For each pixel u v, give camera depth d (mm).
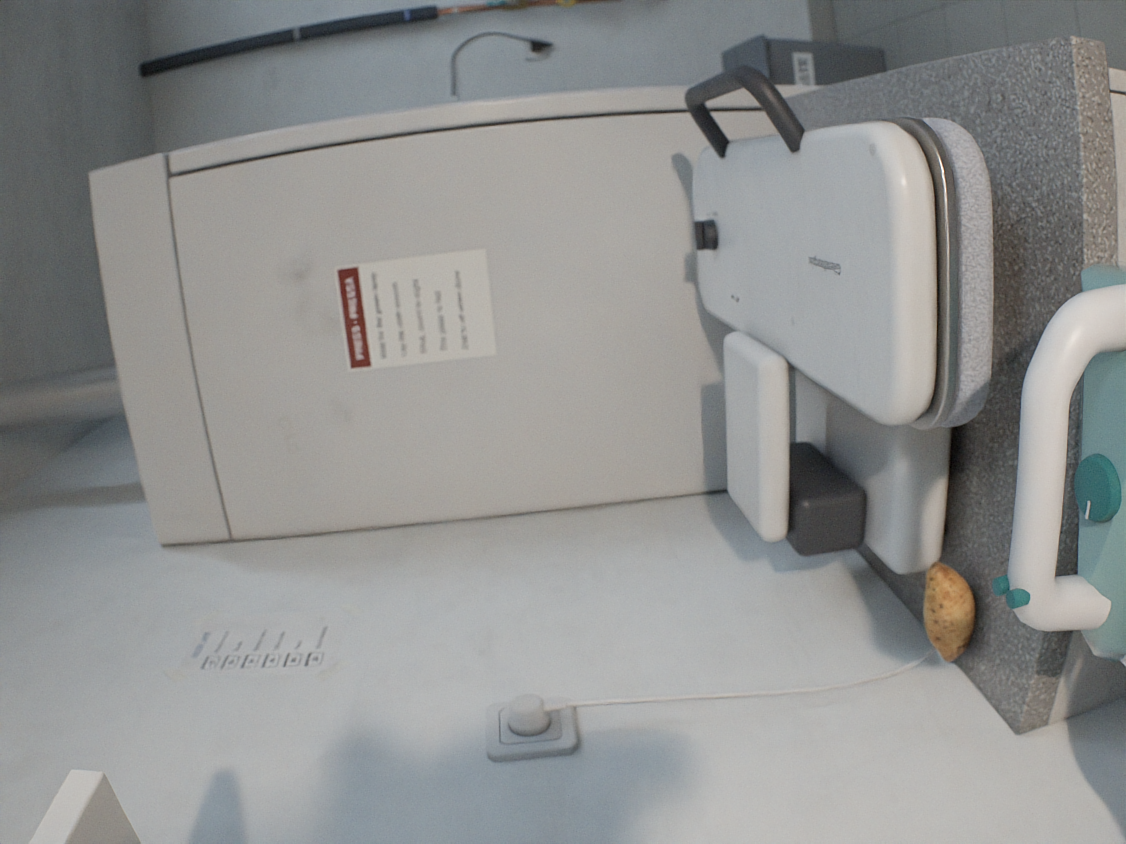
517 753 698
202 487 1195
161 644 925
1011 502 631
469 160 1087
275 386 1159
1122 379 371
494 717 751
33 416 1385
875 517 785
